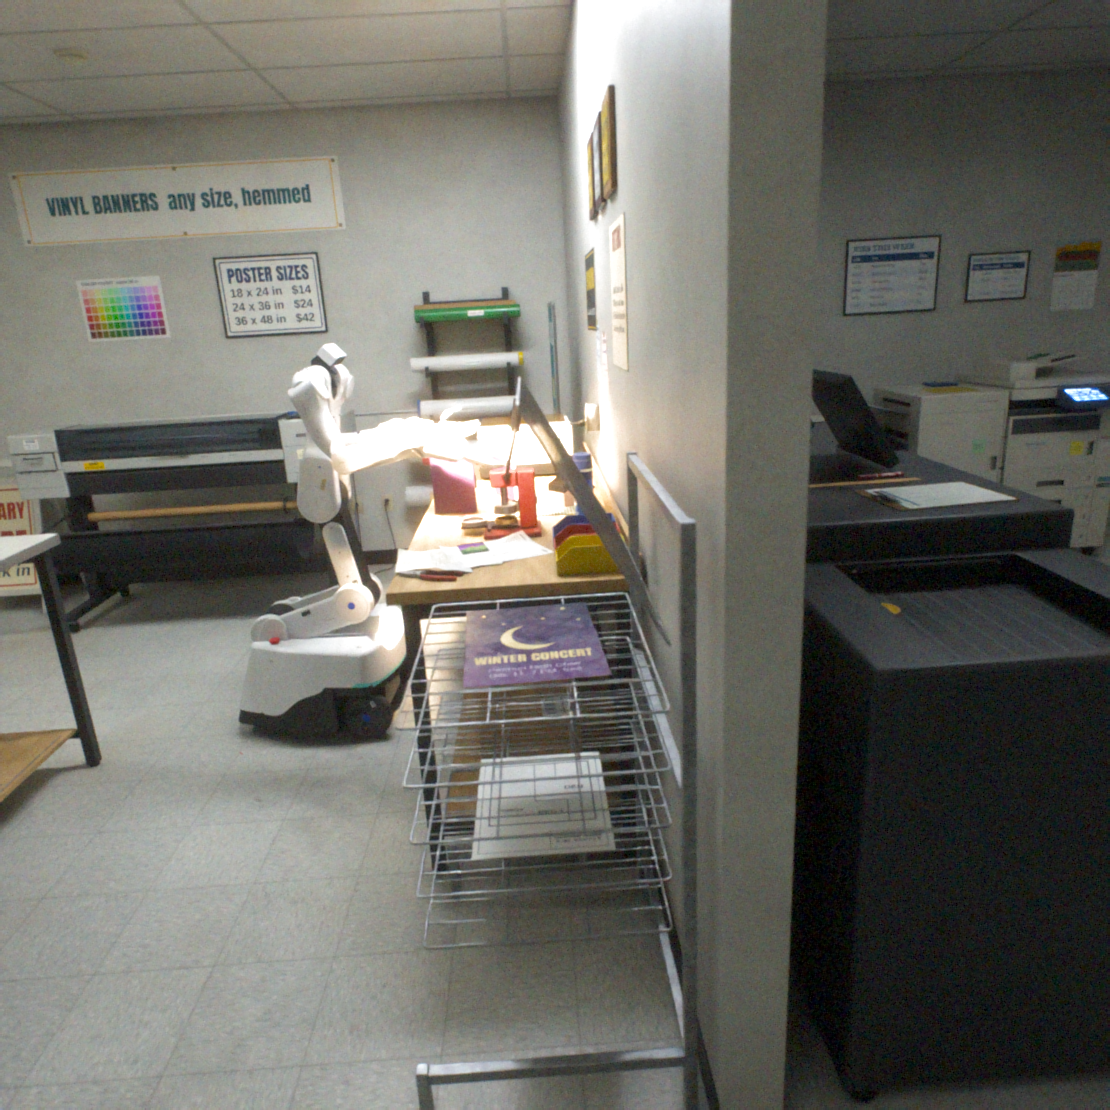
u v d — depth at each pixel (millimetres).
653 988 1861
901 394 4584
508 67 3970
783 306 1062
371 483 5146
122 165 4555
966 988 1456
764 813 1294
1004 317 4984
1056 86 4611
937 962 1435
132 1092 1678
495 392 5005
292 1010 1857
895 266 4861
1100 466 4482
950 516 1825
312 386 2637
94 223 4636
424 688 2116
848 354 5016
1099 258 4896
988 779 1326
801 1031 1730
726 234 1040
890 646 1350
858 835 1368
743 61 976
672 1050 1530
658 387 1661
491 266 4786
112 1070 1731
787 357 1082
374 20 3266
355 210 4669
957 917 1407
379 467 5118
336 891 2242
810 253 1044
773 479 1131
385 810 2604
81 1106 1653
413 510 5209
